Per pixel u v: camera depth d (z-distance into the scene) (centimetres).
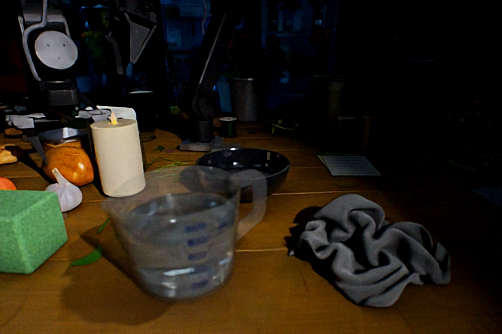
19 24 55.6
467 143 87.9
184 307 34.0
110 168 55.3
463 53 516.8
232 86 110.5
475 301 34.4
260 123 112.1
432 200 56.4
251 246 44.1
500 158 68.8
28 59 54.3
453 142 88.9
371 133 98.0
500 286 36.5
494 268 39.4
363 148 82.6
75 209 54.5
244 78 107.0
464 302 34.3
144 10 56.8
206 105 79.8
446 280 36.9
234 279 38.0
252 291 36.1
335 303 34.3
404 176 66.7
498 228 47.8
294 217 51.4
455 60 519.8
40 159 78.7
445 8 491.1
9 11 265.4
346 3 253.9
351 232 42.5
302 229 48.0
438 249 38.6
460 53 516.4
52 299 35.2
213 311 33.5
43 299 35.3
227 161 65.4
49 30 52.3
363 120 81.1
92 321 32.4
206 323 32.0
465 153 72.3
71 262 41.2
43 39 51.8
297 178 66.2
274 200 57.0
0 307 34.2
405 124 106.0
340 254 36.3
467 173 67.9
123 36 65.3
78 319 32.6
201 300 34.9
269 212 53.0
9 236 36.9
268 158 64.2
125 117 68.2
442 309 33.4
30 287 37.0
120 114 67.9
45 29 53.6
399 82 113.9
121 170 55.8
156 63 260.3
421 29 499.6
